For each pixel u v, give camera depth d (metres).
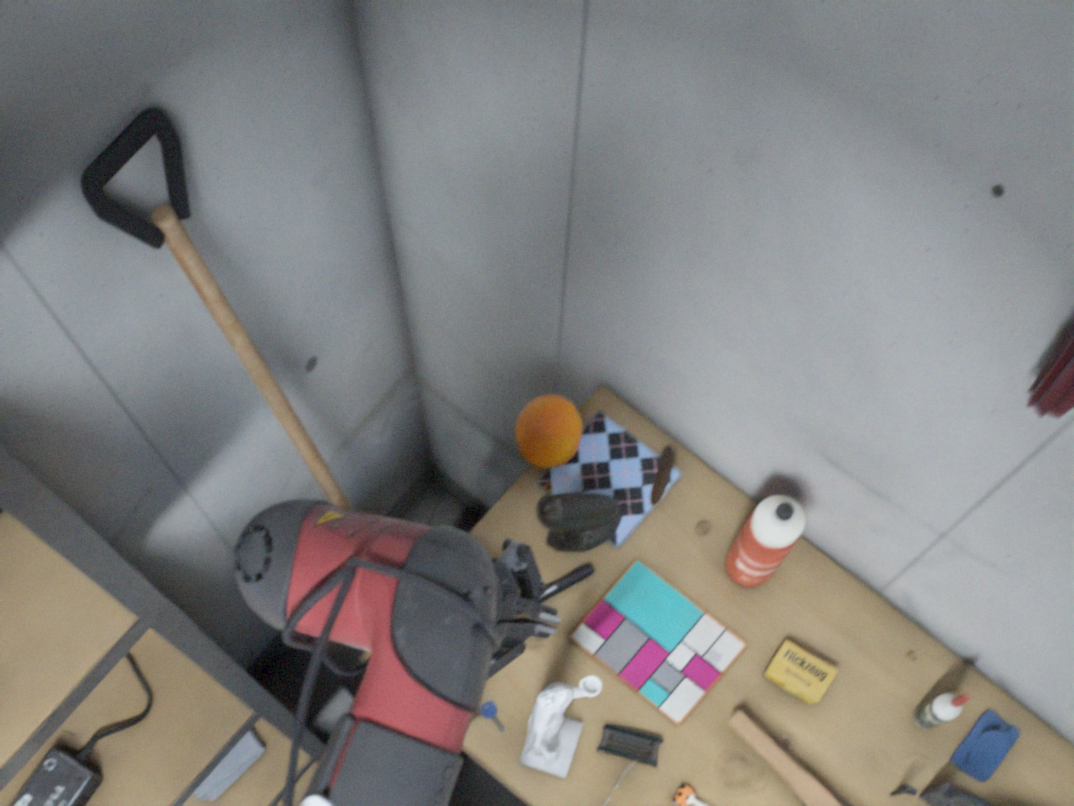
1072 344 0.739
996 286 0.810
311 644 0.641
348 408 1.741
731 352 1.135
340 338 1.564
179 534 1.578
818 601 1.333
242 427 1.514
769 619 1.333
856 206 0.845
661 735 1.319
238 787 1.709
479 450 1.953
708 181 0.943
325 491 1.529
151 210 1.076
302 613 0.559
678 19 0.812
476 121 1.116
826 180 0.844
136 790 1.326
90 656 0.914
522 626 0.810
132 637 0.931
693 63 0.840
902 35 0.687
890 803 1.290
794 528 1.182
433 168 1.257
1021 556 1.066
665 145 0.944
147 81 0.956
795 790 1.265
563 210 1.140
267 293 1.339
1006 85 0.664
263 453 1.615
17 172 0.912
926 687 1.309
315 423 1.684
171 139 0.995
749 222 0.950
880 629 1.323
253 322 1.358
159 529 1.522
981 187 0.745
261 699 1.308
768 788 1.301
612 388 1.392
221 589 1.823
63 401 1.170
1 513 0.939
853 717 1.308
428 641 0.513
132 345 1.199
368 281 1.517
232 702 1.336
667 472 1.341
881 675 1.314
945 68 0.685
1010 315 0.824
